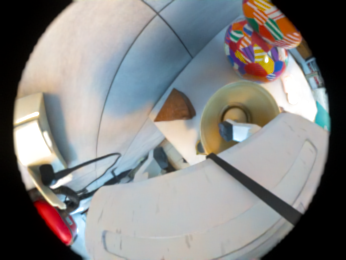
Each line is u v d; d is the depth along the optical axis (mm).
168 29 108
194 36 153
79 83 83
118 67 119
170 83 277
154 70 185
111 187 54
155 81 221
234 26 73
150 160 84
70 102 88
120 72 130
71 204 130
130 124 305
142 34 93
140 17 64
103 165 388
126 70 136
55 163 72
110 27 54
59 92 60
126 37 83
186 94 263
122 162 637
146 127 442
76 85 81
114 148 349
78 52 50
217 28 151
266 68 79
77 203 150
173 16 84
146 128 453
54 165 70
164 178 51
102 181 634
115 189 51
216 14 99
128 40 89
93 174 363
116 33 68
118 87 153
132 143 474
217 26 143
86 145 189
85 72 80
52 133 76
